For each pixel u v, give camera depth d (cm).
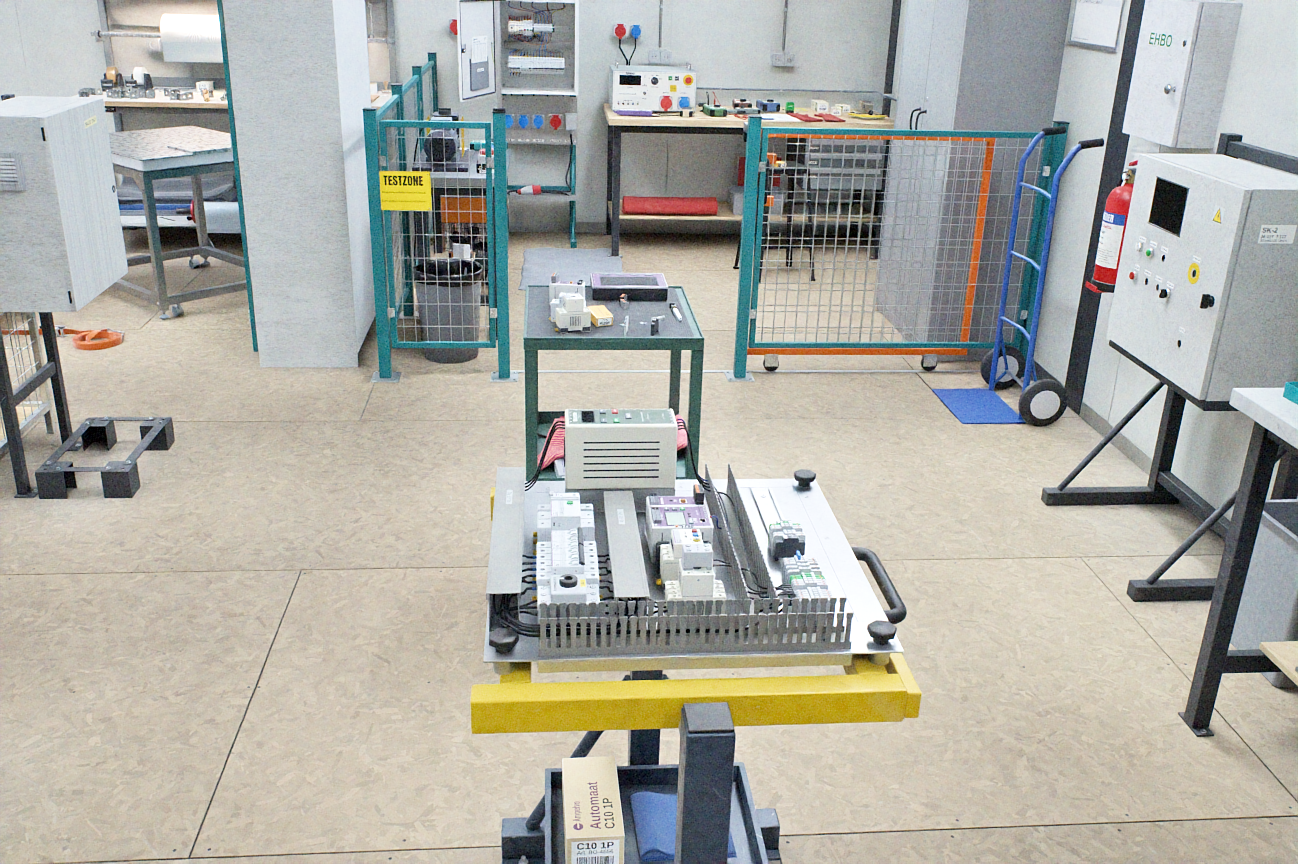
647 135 771.4
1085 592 353.7
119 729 278.7
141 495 396.5
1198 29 378.9
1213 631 280.8
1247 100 374.4
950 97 518.0
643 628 150.0
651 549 172.1
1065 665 316.3
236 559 357.3
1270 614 310.0
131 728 279.1
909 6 575.2
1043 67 508.2
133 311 592.9
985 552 376.0
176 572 348.8
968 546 379.6
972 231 510.2
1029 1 497.2
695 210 739.2
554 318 295.4
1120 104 456.1
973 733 287.0
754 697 149.3
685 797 141.9
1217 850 251.2
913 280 571.6
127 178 731.0
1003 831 254.8
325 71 475.5
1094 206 479.1
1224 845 252.7
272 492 401.7
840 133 488.2
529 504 191.6
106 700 289.1
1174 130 390.4
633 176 780.8
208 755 270.7
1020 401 476.0
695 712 141.8
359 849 243.9
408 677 302.0
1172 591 349.0
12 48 718.0
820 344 522.9
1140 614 342.6
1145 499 412.6
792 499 196.4
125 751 271.2
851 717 151.8
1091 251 481.1
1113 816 260.3
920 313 561.2
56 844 242.7
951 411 493.3
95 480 406.4
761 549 179.4
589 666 150.6
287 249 501.4
